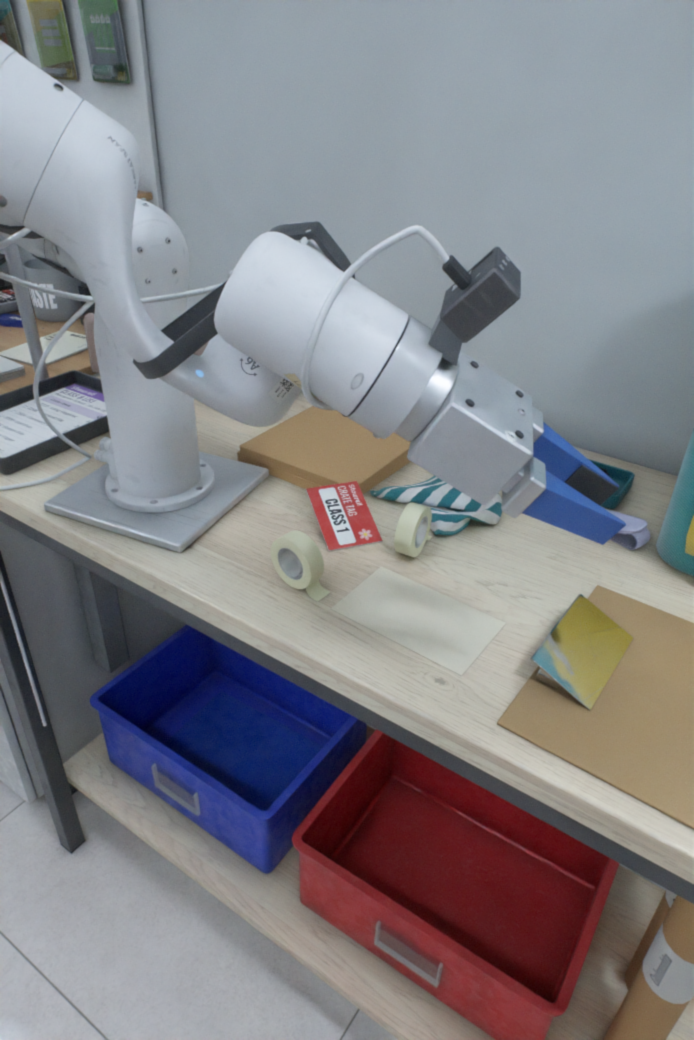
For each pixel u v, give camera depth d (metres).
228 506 0.816
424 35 0.867
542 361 0.963
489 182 0.899
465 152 0.900
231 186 1.131
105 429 0.976
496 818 1.237
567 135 0.825
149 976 1.232
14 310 1.415
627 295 0.864
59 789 1.324
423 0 0.850
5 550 1.178
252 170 1.095
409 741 0.638
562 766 0.535
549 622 0.673
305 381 0.430
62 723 1.424
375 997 1.033
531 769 0.533
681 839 0.487
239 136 1.082
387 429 0.444
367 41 0.909
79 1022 1.171
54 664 1.354
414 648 0.638
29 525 0.833
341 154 0.999
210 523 0.788
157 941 1.281
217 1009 1.192
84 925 1.301
